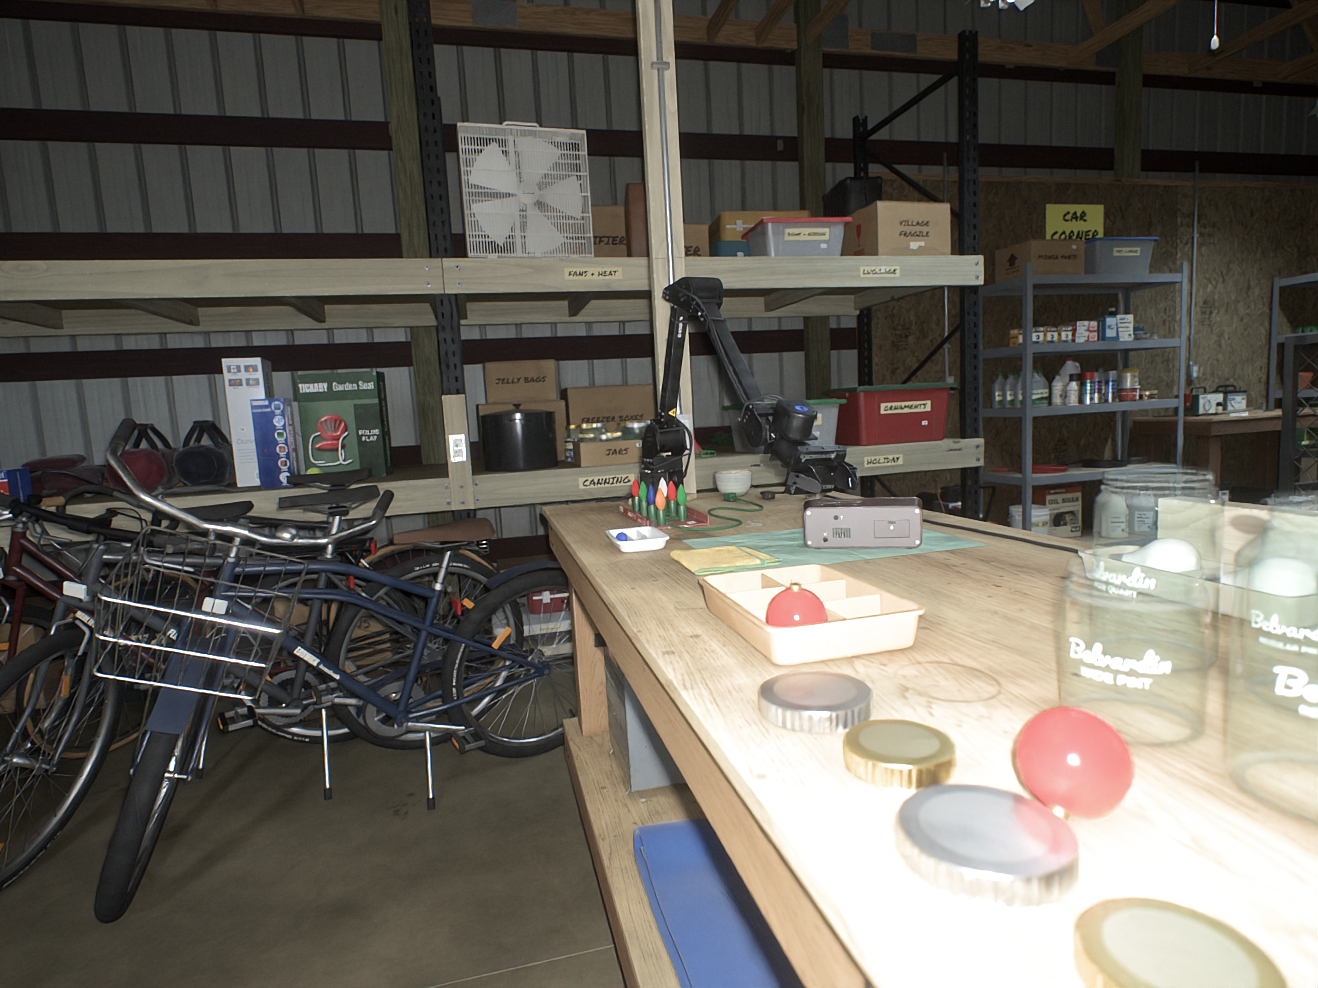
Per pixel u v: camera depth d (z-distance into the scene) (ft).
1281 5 17.341
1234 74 17.053
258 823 6.816
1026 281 14.210
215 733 8.909
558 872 5.842
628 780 5.210
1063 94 16.296
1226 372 17.620
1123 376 16.155
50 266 8.467
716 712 1.921
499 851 6.168
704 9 14.261
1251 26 17.336
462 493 9.724
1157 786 1.456
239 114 12.487
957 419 15.957
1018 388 14.987
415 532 6.697
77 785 6.708
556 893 5.588
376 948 5.108
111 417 12.484
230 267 8.912
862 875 1.235
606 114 13.980
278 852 6.332
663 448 6.048
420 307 12.646
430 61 9.449
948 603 2.795
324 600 9.082
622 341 14.343
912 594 2.948
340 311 12.346
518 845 6.239
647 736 5.135
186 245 12.384
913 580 3.169
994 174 16.082
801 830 1.373
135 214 12.267
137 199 12.252
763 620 2.426
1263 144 17.765
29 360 12.009
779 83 14.708
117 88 12.027
